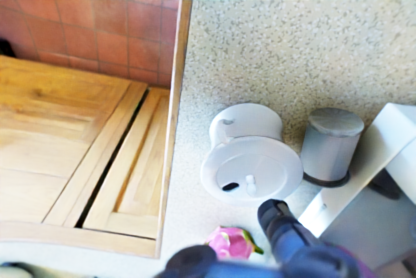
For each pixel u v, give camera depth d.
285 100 0.270
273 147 0.214
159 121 0.955
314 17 0.215
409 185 0.210
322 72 0.247
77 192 0.658
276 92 0.264
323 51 0.233
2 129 0.786
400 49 0.229
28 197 0.625
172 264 0.077
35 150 0.742
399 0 0.207
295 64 0.243
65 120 0.868
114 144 0.817
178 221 0.439
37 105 0.902
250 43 0.234
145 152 0.818
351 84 0.252
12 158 0.707
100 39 1.158
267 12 0.216
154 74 1.253
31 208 0.604
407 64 0.237
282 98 0.268
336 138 0.234
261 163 0.228
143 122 0.930
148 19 1.087
